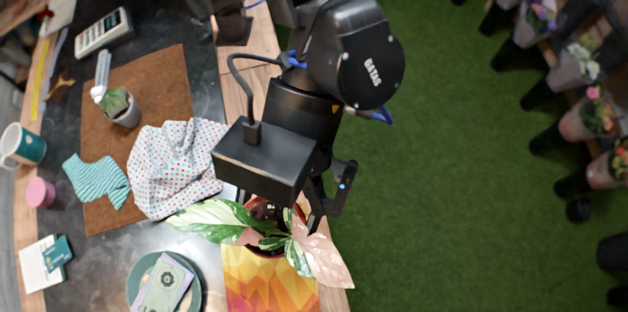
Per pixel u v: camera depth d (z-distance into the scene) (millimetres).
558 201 1413
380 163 1497
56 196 543
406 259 1368
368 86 191
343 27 161
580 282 1256
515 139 1510
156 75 609
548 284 1285
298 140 213
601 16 1027
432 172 1474
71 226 525
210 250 511
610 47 897
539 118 1557
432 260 1358
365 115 255
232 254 507
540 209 1391
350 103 193
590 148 1234
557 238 1354
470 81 1621
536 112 1574
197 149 553
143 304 464
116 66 628
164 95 593
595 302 1211
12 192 1140
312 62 203
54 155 570
